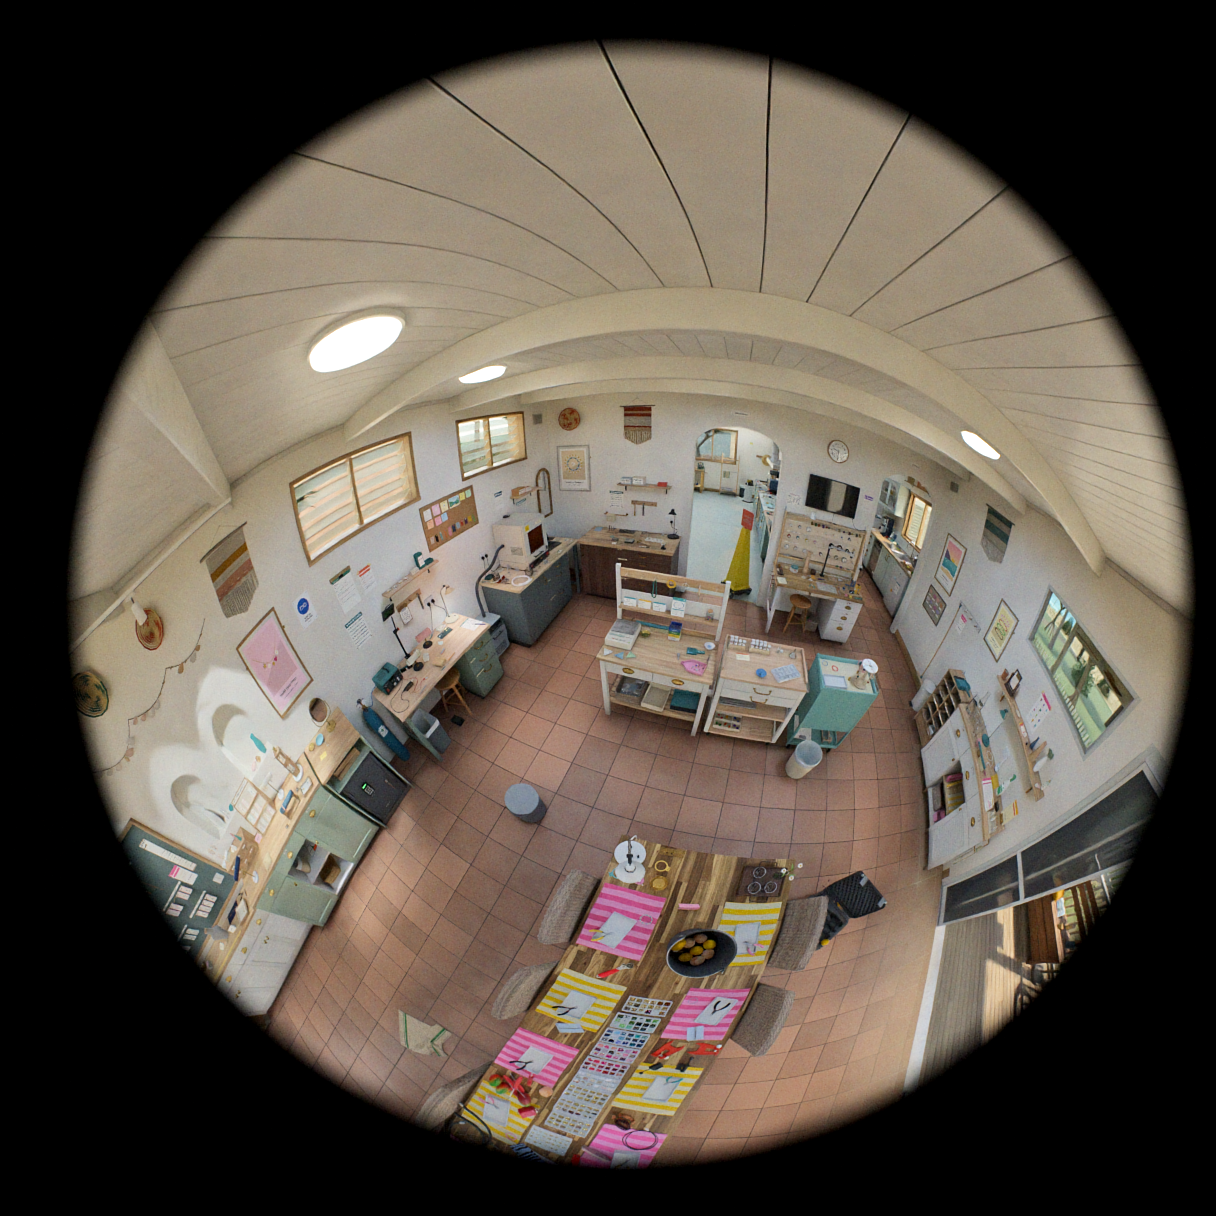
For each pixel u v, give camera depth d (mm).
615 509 4238
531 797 1849
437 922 849
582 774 2302
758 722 2534
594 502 4276
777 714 2221
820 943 627
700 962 543
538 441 3717
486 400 2026
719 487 9809
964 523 1815
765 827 1787
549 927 662
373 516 1876
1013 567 920
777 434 2967
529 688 3088
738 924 756
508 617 3414
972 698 1399
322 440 1019
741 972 456
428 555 2489
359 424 1107
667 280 466
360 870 910
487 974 541
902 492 4008
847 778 1982
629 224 191
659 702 2742
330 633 1495
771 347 974
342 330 182
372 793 1428
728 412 3028
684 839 1797
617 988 440
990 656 1248
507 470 3311
